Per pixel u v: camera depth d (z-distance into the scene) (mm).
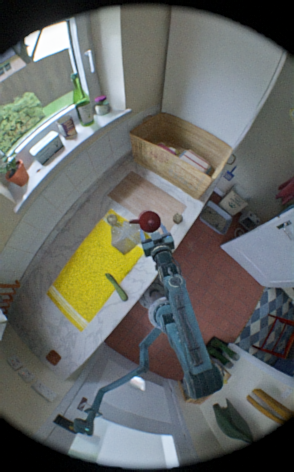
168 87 572
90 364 874
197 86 475
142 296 1512
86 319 663
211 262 1664
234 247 1478
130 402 629
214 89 437
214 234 1755
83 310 675
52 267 731
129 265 745
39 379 392
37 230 619
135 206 830
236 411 364
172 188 870
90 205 831
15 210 423
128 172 895
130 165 911
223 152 765
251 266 1473
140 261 755
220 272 1633
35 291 687
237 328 1436
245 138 979
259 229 985
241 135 590
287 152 724
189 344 231
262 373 593
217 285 1593
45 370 503
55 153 493
